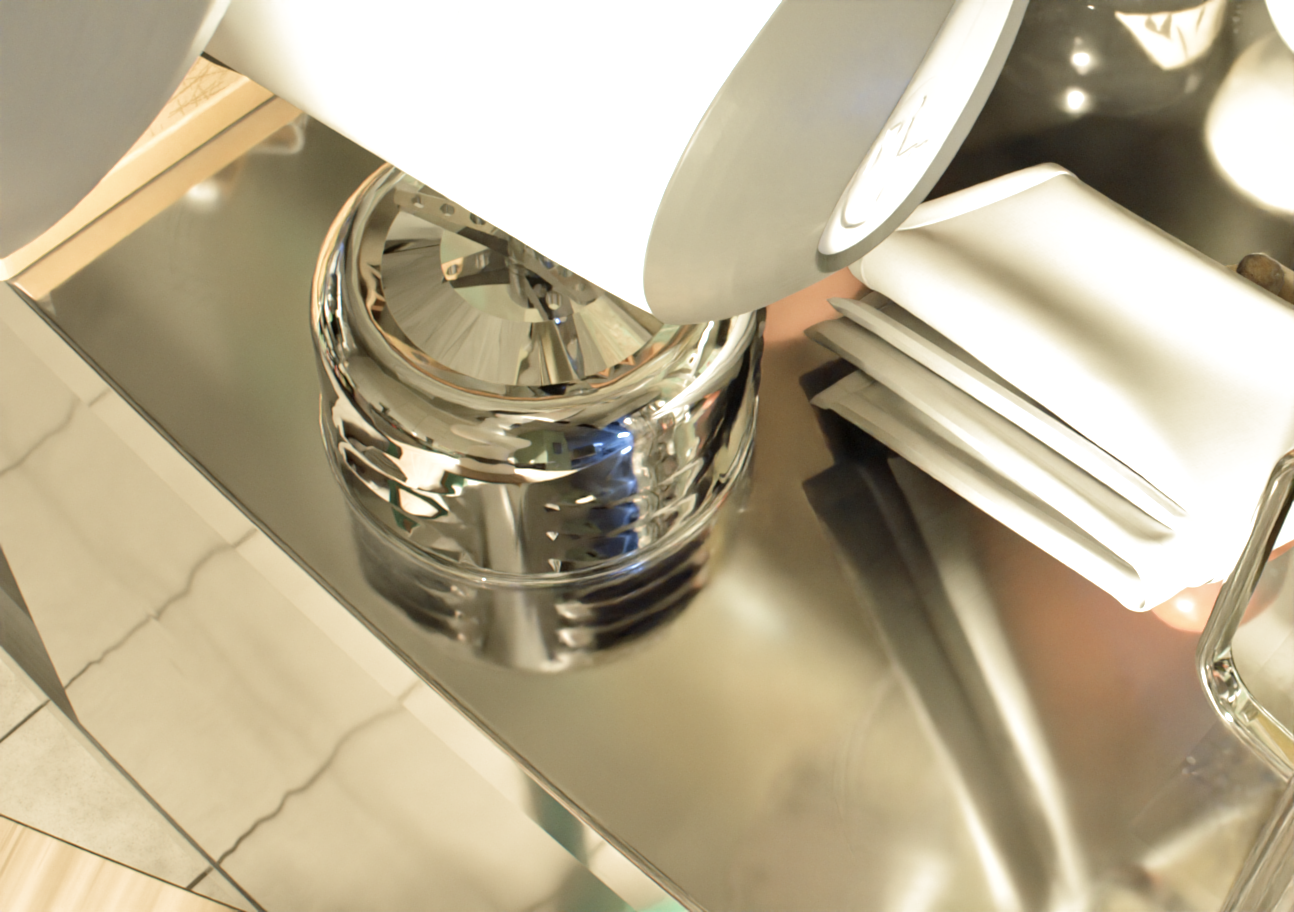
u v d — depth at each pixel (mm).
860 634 752
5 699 1526
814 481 788
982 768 729
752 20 350
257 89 836
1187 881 717
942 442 738
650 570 750
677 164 353
